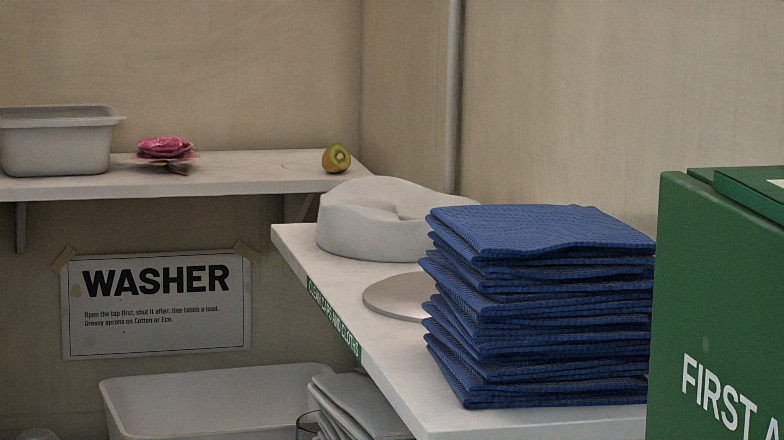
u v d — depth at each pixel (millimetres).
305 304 2754
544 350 1369
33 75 2570
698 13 1430
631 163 1587
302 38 2656
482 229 1399
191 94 2634
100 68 2591
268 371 2695
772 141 1304
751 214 1006
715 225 1048
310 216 2723
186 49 2616
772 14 1297
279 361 2764
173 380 2649
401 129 2440
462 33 2120
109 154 2460
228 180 2440
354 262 1832
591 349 1384
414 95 2361
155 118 2628
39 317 2653
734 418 1030
